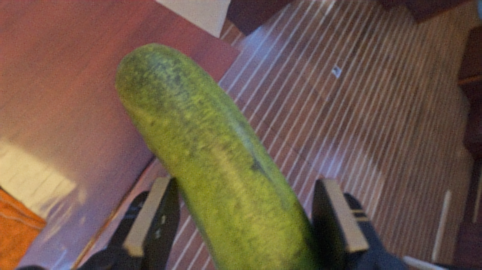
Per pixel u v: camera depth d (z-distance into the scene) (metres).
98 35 0.374
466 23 2.857
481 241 2.105
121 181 0.368
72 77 0.353
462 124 2.534
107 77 0.374
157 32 0.417
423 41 2.346
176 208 0.115
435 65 2.405
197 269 1.138
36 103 0.330
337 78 1.726
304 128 1.535
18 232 0.299
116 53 0.383
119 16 0.391
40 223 0.307
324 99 1.644
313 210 0.118
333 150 1.631
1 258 0.286
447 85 2.475
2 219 0.289
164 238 0.098
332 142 1.635
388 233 1.800
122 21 0.393
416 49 2.270
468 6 2.939
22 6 0.334
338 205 0.097
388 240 1.791
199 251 1.151
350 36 1.844
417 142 2.109
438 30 2.514
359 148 1.754
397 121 2.006
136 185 0.366
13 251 0.294
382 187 1.826
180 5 0.747
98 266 0.071
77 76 0.356
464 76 2.541
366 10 1.974
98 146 0.359
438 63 2.437
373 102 1.887
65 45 0.353
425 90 2.265
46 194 0.325
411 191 1.990
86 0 0.372
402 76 2.113
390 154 1.915
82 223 0.340
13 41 0.326
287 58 1.532
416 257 1.925
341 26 1.808
